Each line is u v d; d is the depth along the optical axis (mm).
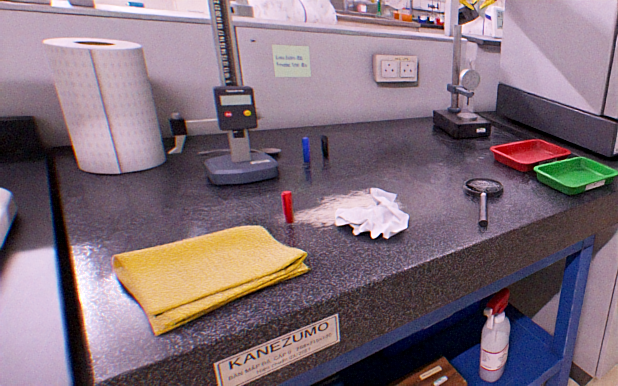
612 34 1069
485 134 1213
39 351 386
